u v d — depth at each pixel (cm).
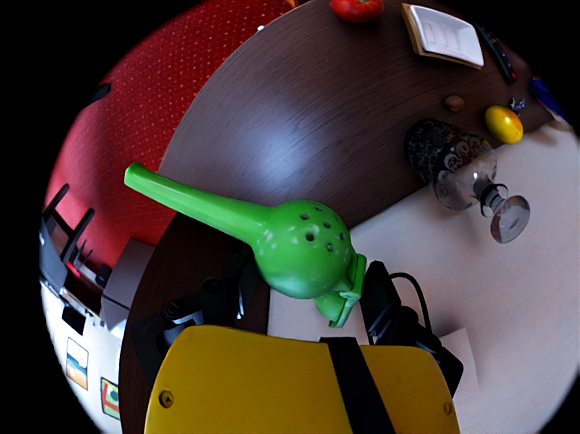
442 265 23.6
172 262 28.9
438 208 28.0
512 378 8.7
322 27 8.6
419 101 17.4
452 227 24.8
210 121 18.2
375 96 17.8
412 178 29.3
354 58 13.0
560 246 8.4
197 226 37.5
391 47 10.6
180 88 34.3
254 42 9.5
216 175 26.0
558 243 8.8
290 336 37.0
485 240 19.8
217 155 23.1
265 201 31.9
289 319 39.7
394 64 13.0
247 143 22.7
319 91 17.4
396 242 31.3
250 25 19.3
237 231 9.0
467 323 17.4
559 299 7.0
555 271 8.7
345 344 5.3
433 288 23.2
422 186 30.6
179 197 8.0
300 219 8.4
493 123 13.5
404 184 30.4
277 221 8.5
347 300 12.6
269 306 47.1
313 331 33.8
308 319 36.2
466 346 13.5
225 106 17.0
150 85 23.8
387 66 13.5
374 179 29.7
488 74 7.9
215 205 8.5
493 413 7.7
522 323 11.2
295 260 8.2
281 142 23.4
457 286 20.7
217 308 6.0
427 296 23.3
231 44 25.5
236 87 15.0
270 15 16.7
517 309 12.6
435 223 27.4
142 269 91.8
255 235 8.9
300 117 20.5
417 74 13.6
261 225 8.8
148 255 100.2
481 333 15.3
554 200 9.7
